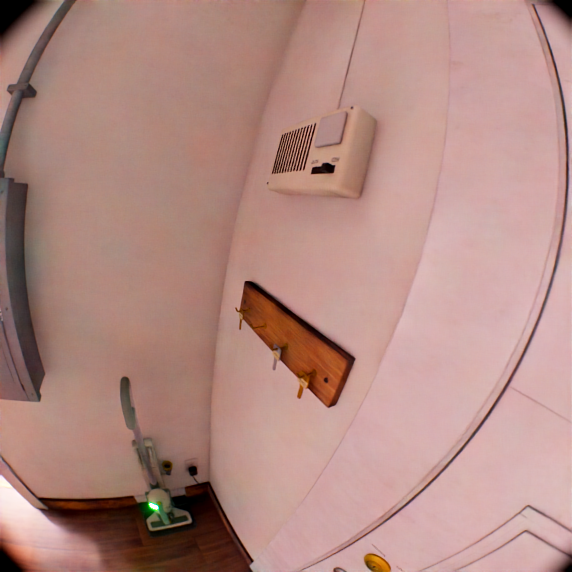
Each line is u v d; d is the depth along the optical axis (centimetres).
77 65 22.4
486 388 15.8
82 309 47.8
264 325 46.6
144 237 53.0
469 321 17.9
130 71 32.1
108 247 48.0
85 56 22.2
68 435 50.5
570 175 9.4
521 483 10.6
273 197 49.7
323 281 36.6
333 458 30.4
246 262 59.1
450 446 17.4
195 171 54.4
